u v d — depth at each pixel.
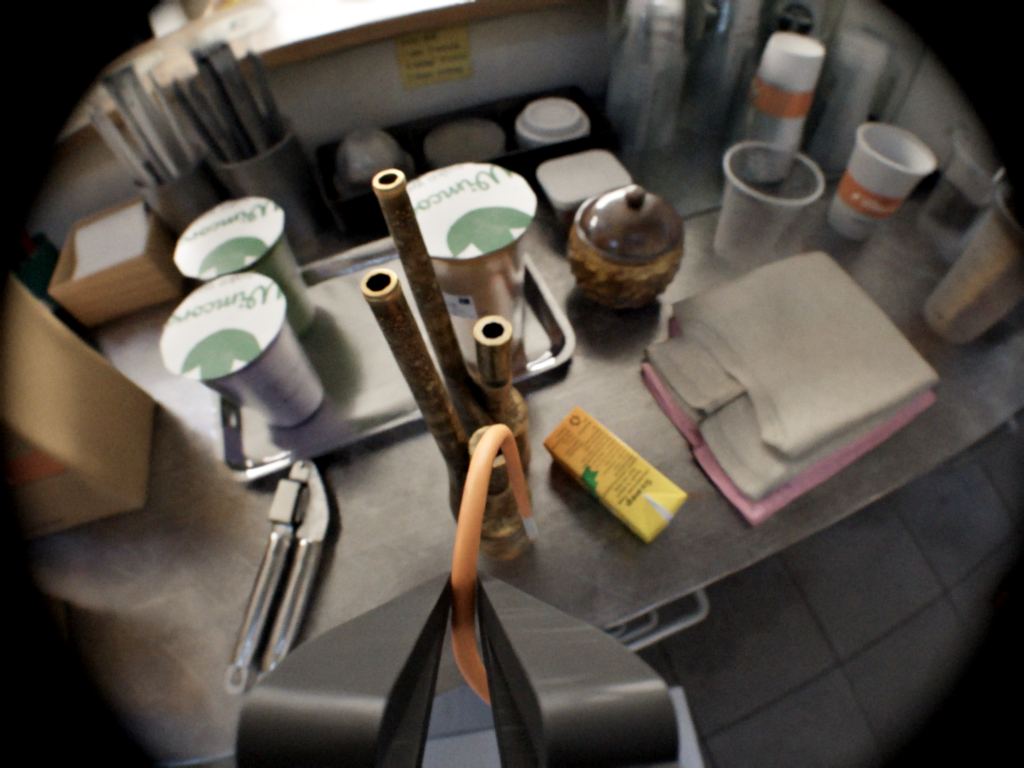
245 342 0.315
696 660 1.071
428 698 0.097
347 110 0.581
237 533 0.372
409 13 0.476
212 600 0.344
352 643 0.077
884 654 1.039
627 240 0.391
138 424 0.404
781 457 0.370
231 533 0.372
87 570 0.354
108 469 0.348
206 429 0.422
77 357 0.342
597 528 0.365
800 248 0.512
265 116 0.489
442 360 0.263
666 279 0.420
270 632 0.332
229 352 0.312
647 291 0.422
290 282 0.415
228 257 0.361
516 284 0.356
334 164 0.579
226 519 0.378
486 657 0.111
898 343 0.410
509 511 0.292
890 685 0.999
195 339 0.319
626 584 0.344
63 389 0.318
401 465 0.398
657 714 0.061
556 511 0.373
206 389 0.445
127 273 0.461
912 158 0.454
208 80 0.399
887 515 1.217
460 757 0.405
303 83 0.532
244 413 0.426
